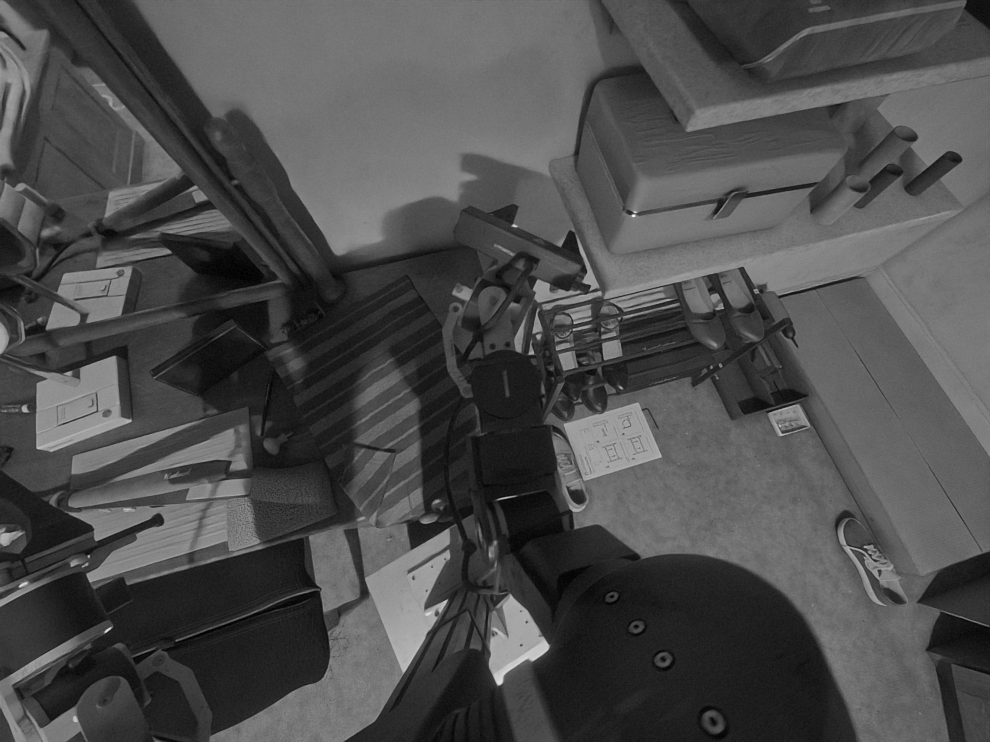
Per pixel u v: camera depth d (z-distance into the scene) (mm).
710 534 1260
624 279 549
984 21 338
